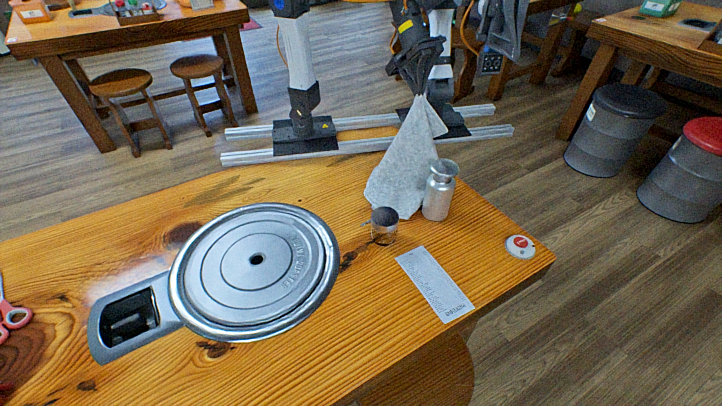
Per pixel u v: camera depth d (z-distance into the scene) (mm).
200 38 3734
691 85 2563
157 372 619
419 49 679
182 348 649
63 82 1957
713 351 1357
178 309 697
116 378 614
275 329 666
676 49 1656
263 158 1037
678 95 2474
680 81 2606
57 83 1946
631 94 1881
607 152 1960
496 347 1364
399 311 697
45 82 3003
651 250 1696
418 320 683
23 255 806
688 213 1776
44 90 2901
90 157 2256
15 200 1976
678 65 1670
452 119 1122
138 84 2022
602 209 1893
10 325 675
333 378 608
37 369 627
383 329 671
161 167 2179
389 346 647
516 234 838
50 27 1870
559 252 1689
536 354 1345
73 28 1863
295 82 939
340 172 1009
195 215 891
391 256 794
